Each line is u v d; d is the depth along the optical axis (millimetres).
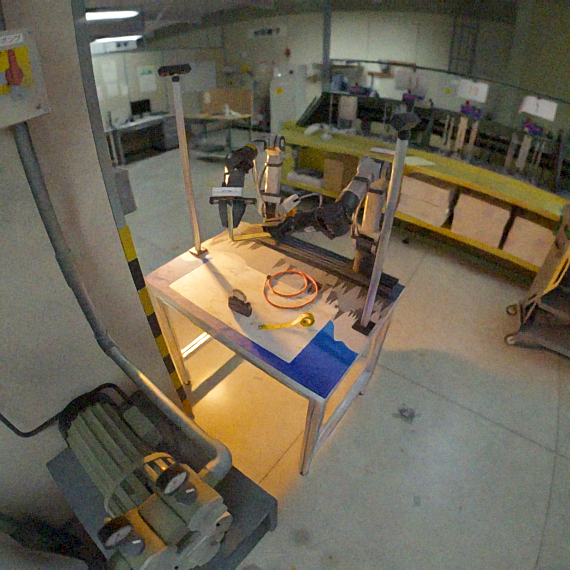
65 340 762
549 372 1590
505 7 2807
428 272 2451
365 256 1079
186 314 1063
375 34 4247
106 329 818
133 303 925
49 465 774
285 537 1039
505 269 2282
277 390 1615
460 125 2331
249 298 1087
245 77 6313
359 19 4229
